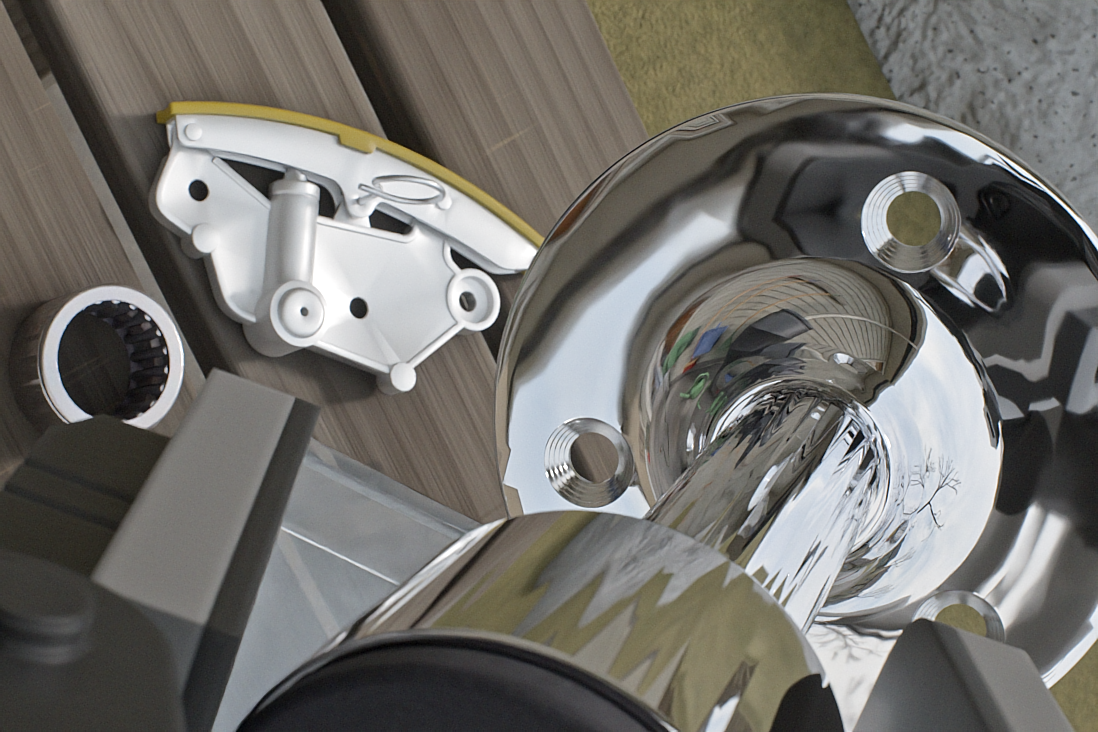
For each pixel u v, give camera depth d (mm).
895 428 180
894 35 1342
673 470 195
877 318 185
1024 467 185
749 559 134
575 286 195
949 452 185
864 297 185
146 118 442
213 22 454
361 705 90
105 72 437
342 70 473
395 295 468
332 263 459
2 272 420
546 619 94
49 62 445
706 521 137
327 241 460
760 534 139
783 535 142
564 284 196
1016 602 188
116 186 450
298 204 449
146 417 411
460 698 88
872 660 194
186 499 87
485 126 496
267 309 439
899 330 184
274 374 457
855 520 164
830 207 186
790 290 188
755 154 187
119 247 437
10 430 419
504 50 501
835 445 167
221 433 97
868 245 185
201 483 90
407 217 476
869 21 1346
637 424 196
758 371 183
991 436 185
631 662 92
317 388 463
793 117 185
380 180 441
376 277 466
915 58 1343
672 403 193
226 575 81
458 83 492
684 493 146
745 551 134
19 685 63
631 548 106
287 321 438
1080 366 181
